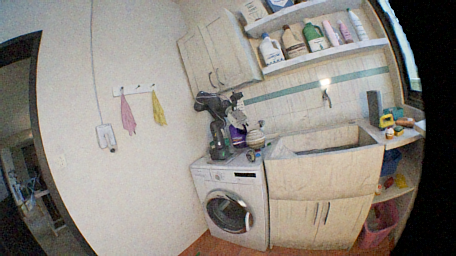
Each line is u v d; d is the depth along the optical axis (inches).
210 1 46.45
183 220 43.47
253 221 31.96
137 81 39.78
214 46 41.18
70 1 22.50
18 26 10.68
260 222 31.33
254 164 31.10
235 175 34.00
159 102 42.33
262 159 32.13
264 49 35.13
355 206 13.69
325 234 19.16
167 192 41.46
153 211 37.12
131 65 38.80
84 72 28.96
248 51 37.68
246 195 33.07
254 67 38.00
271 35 36.74
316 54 23.15
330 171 18.16
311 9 19.84
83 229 22.95
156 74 44.74
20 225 21.32
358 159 13.27
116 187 31.62
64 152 24.22
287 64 29.72
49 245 38.15
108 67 33.76
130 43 38.95
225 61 40.31
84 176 26.68
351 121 23.87
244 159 36.35
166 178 42.08
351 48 14.95
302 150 35.45
